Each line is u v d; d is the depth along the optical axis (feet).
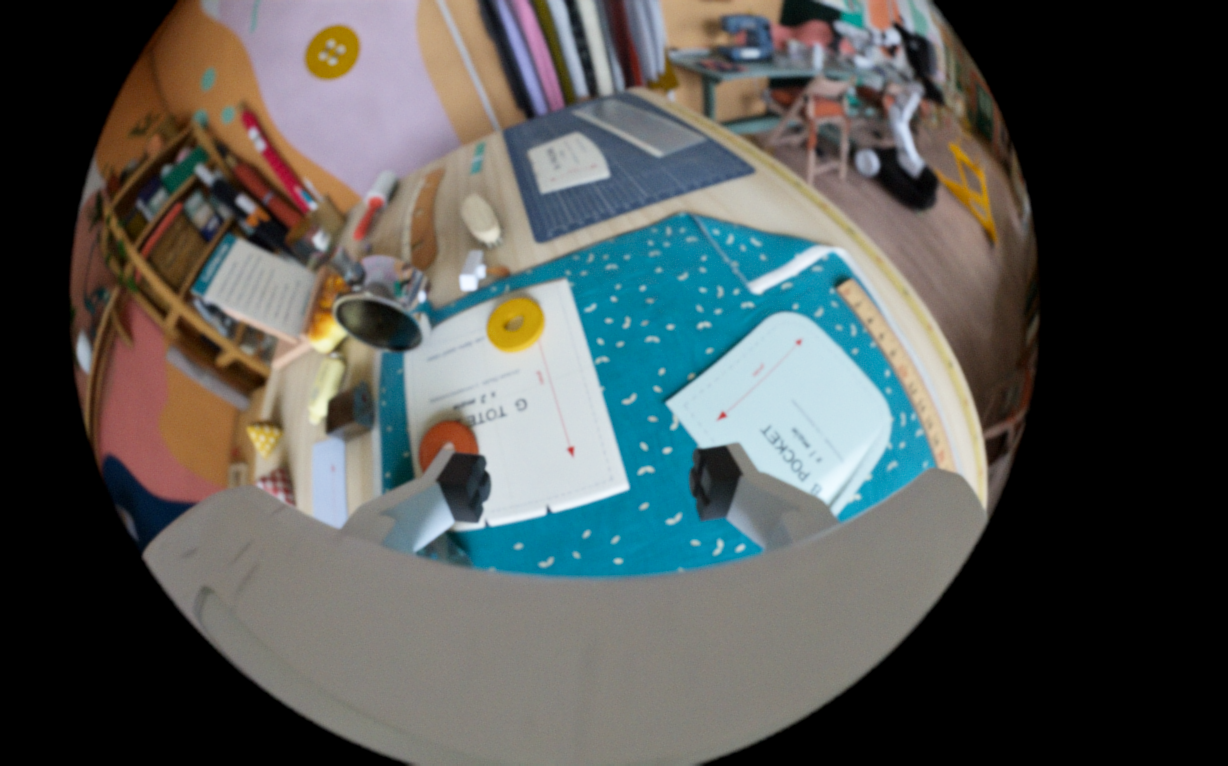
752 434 0.595
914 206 3.373
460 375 0.927
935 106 4.025
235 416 3.260
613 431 0.711
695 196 1.115
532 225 1.253
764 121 5.156
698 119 1.504
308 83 3.308
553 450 0.721
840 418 0.523
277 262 1.311
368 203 1.820
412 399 0.921
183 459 1.762
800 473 0.497
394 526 0.180
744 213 0.996
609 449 0.686
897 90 2.982
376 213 1.908
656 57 3.499
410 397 0.928
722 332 0.773
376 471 0.794
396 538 0.178
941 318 2.342
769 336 0.715
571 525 0.599
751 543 0.453
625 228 1.109
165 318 2.187
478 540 0.618
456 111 4.742
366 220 1.680
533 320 0.936
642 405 0.728
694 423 0.658
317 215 1.808
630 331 0.859
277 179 4.317
